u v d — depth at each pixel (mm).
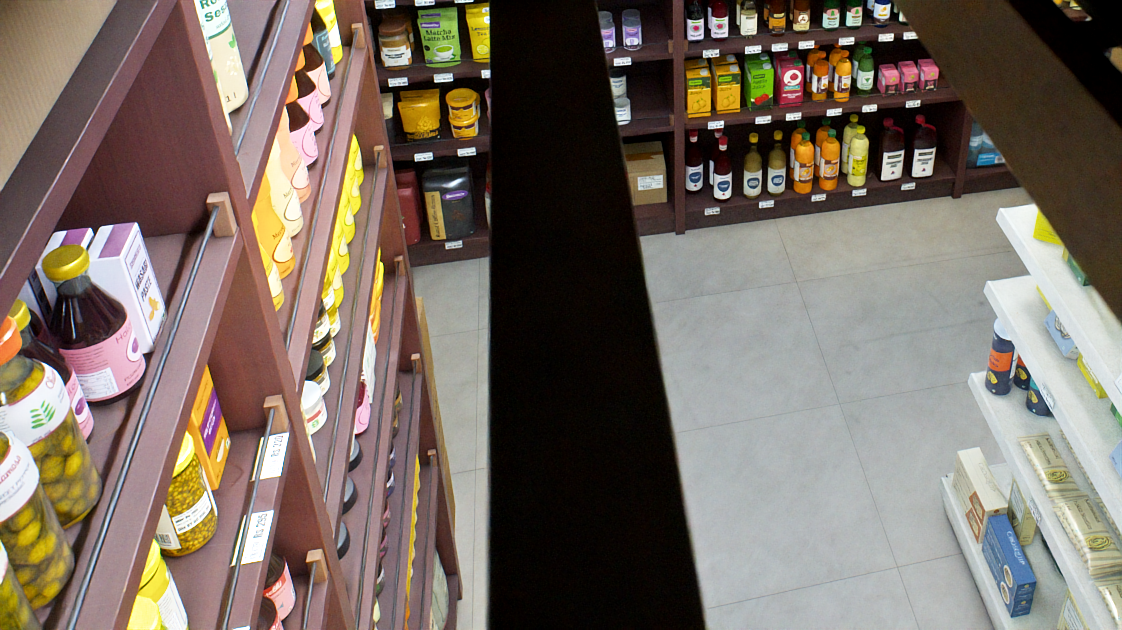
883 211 4510
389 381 2108
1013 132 296
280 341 1279
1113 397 2220
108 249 949
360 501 1876
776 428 3508
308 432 1561
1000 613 2849
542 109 435
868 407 3598
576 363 319
